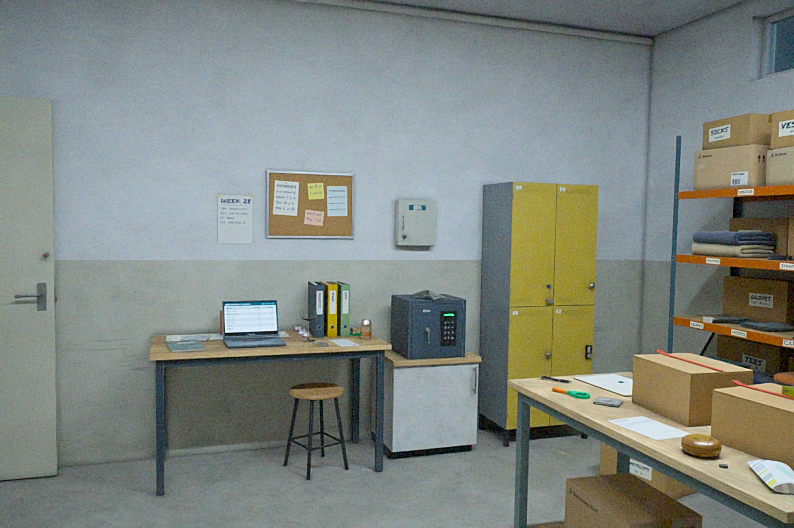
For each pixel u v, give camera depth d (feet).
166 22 12.542
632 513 7.611
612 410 7.424
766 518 5.096
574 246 14.102
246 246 13.278
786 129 10.917
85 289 12.382
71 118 12.129
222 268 13.153
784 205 12.579
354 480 11.981
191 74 12.743
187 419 13.120
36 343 11.690
